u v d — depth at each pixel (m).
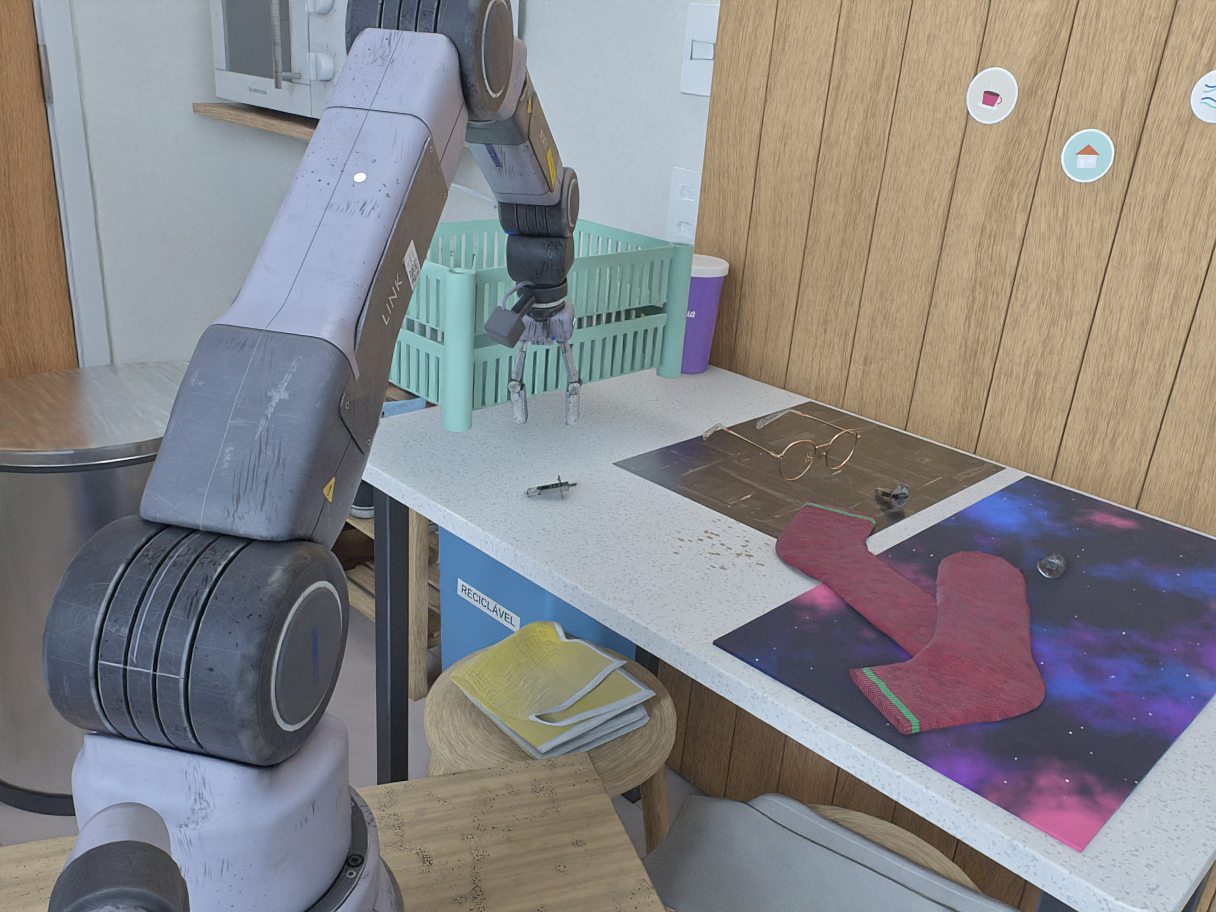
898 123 1.248
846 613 0.858
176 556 0.420
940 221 1.238
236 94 1.791
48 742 1.569
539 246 0.878
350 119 0.531
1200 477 1.095
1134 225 1.087
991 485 1.152
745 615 0.849
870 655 0.801
